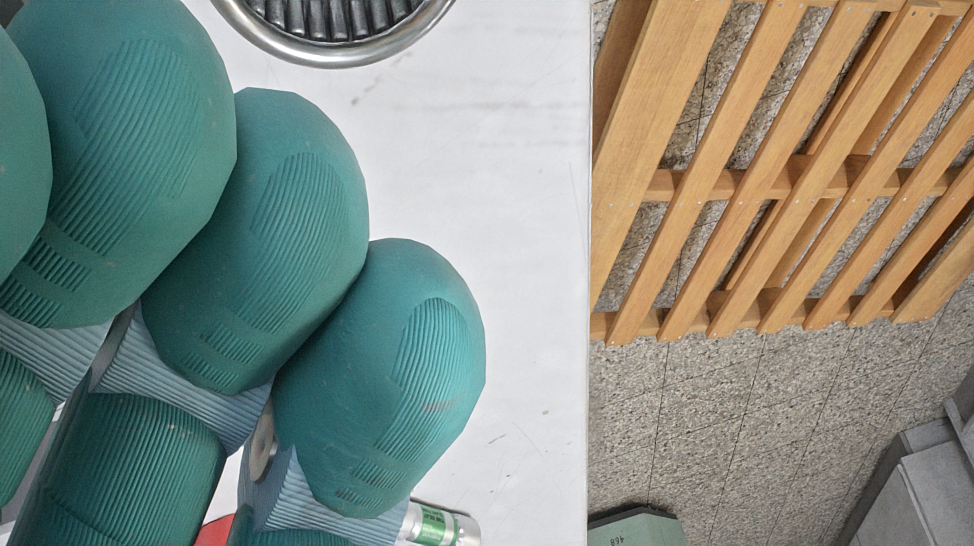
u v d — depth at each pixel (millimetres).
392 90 193
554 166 224
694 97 1632
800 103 1537
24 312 63
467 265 244
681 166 1765
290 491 83
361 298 78
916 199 1850
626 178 1562
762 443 2883
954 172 1910
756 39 1399
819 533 3735
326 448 81
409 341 77
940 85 1599
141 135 57
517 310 265
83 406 78
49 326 65
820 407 2793
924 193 1841
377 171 209
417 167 212
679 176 1674
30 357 66
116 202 58
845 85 1693
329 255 73
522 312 267
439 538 339
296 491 83
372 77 189
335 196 73
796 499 3355
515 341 277
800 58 1629
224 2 137
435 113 201
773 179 1674
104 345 79
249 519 86
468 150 212
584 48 198
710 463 2892
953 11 1492
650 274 1798
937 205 1906
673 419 2585
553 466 349
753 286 1934
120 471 76
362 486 82
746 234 1996
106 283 63
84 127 56
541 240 244
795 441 2942
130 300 69
